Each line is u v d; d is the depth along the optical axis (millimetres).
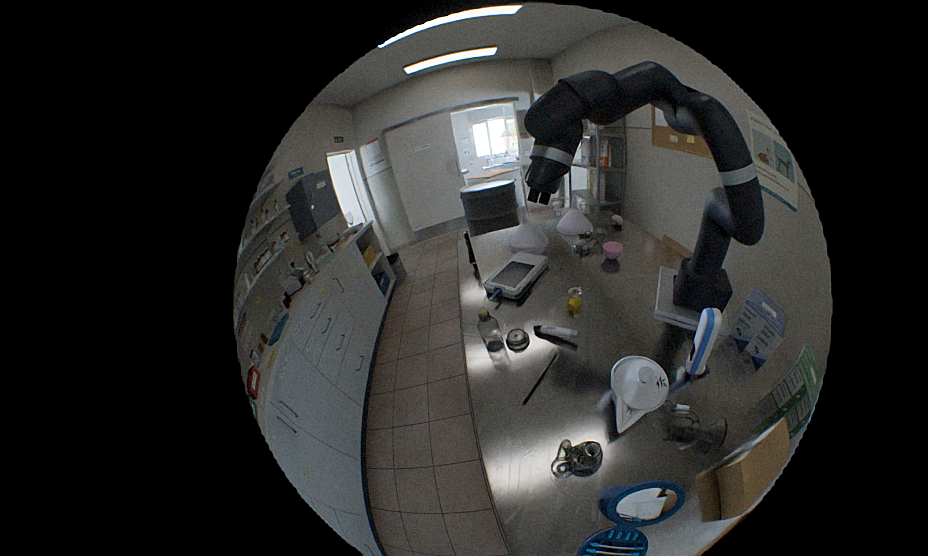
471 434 1087
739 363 309
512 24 708
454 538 594
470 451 1008
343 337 1072
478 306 534
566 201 3688
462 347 1589
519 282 546
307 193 874
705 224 333
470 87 1991
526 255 645
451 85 1871
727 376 299
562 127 243
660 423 275
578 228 773
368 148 2034
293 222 904
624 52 852
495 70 1872
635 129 1471
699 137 902
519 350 422
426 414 1184
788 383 176
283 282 818
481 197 1922
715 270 360
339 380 936
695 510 143
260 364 384
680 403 291
